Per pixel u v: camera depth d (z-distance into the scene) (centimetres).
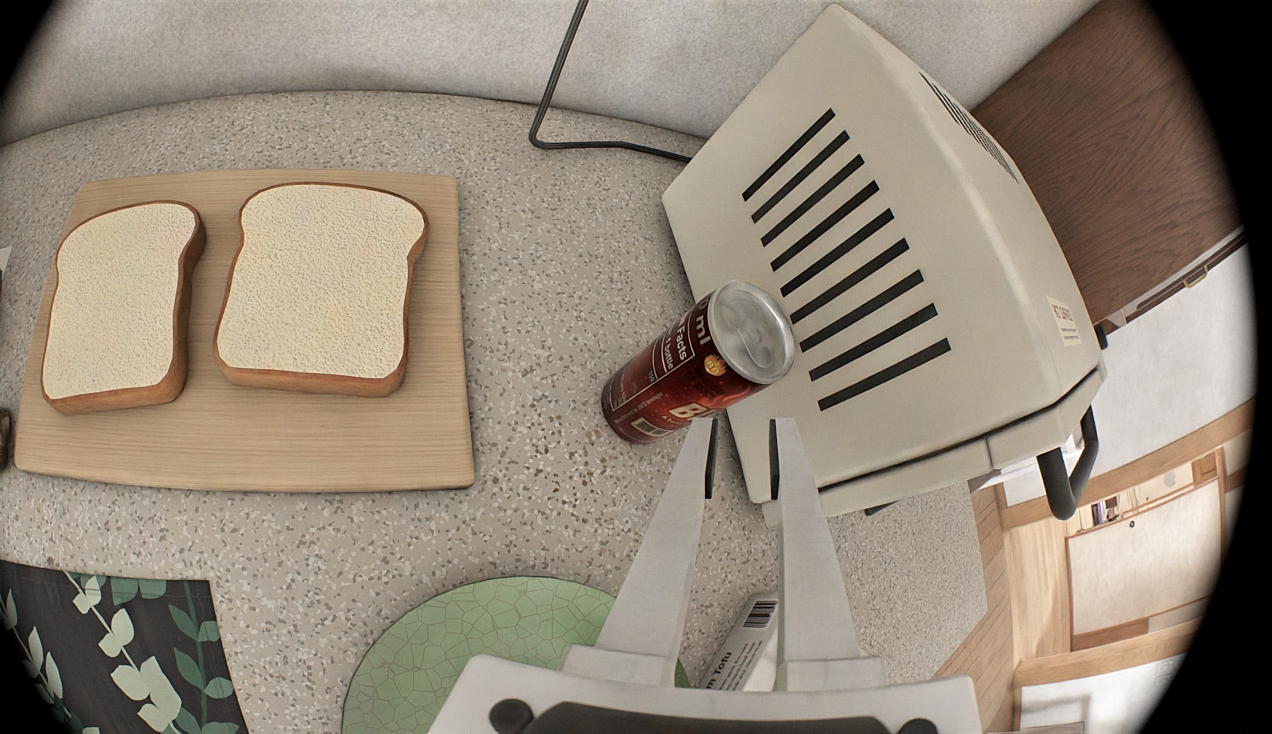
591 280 35.5
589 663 7.9
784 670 7.1
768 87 27.5
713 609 29.5
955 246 18.2
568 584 24.3
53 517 13.2
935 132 18.2
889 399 22.1
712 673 26.8
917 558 40.1
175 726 12.7
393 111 34.0
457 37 32.0
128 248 18.1
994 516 214.9
